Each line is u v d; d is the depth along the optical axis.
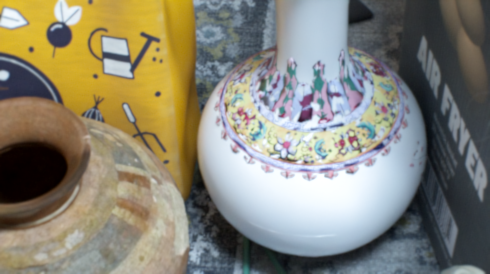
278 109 0.925
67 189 0.804
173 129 1.028
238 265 1.056
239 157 0.935
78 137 0.846
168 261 0.872
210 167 0.967
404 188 0.949
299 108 0.916
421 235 1.075
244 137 0.936
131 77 0.988
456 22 0.864
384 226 0.967
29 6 0.997
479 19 0.804
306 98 0.911
